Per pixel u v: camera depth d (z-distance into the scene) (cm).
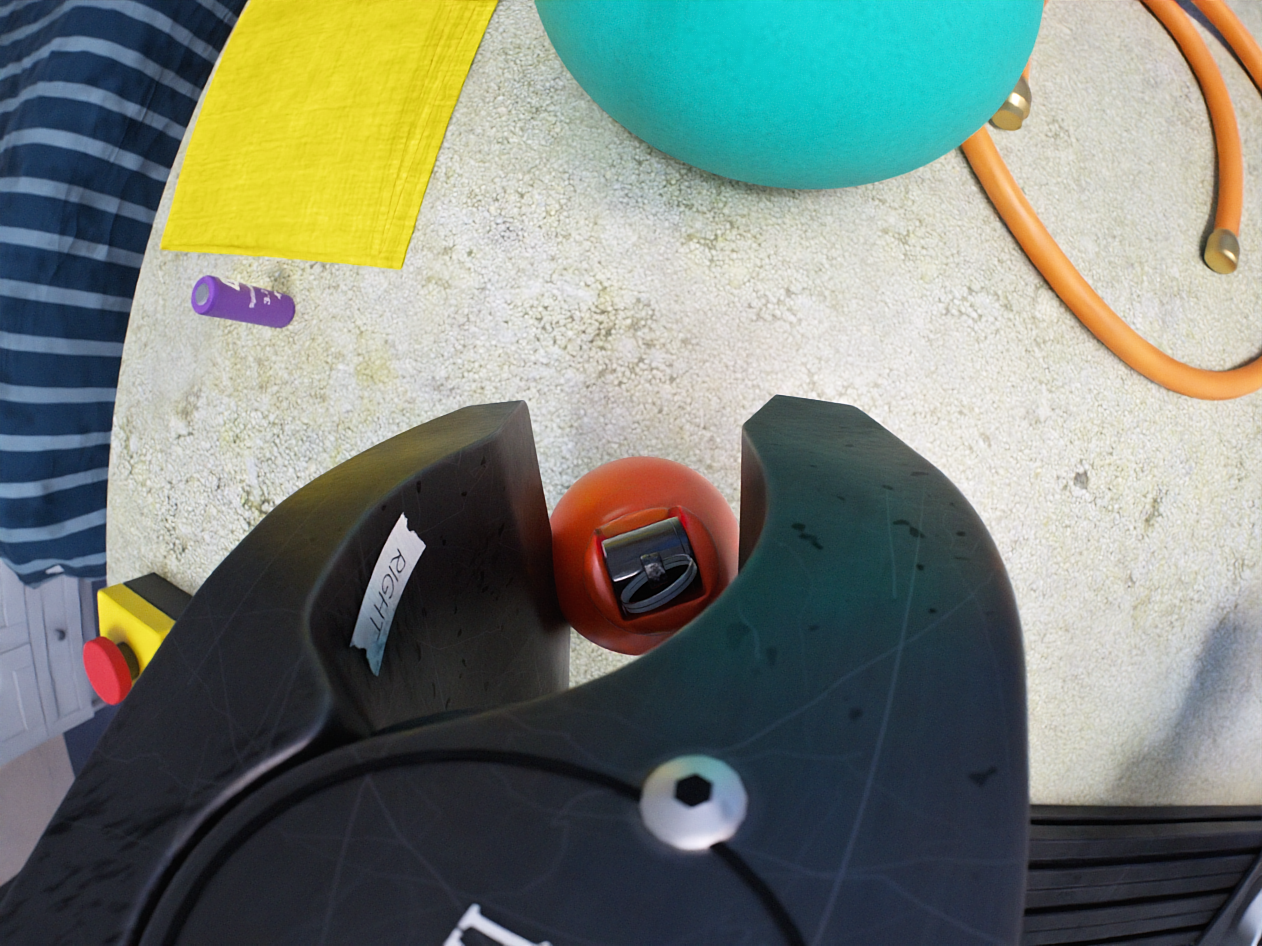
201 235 25.7
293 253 25.9
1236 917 19.4
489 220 25.0
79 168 56.7
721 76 12.1
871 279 23.7
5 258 51.7
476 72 24.3
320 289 26.1
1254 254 20.4
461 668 8.0
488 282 25.3
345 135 24.8
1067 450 23.4
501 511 8.7
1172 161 20.7
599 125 24.1
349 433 26.6
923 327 23.7
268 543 5.4
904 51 10.2
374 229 25.1
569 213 24.7
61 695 102.5
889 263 23.6
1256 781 23.2
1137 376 22.5
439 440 8.2
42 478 66.0
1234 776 23.4
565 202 24.7
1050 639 24.3
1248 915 18.6
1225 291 21.1
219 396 27.3
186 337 27.3
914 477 6.0
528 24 23.8
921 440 24.2
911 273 23.5
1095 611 23.9
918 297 23.6
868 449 7.0
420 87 24.2
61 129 51.3
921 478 6.0
